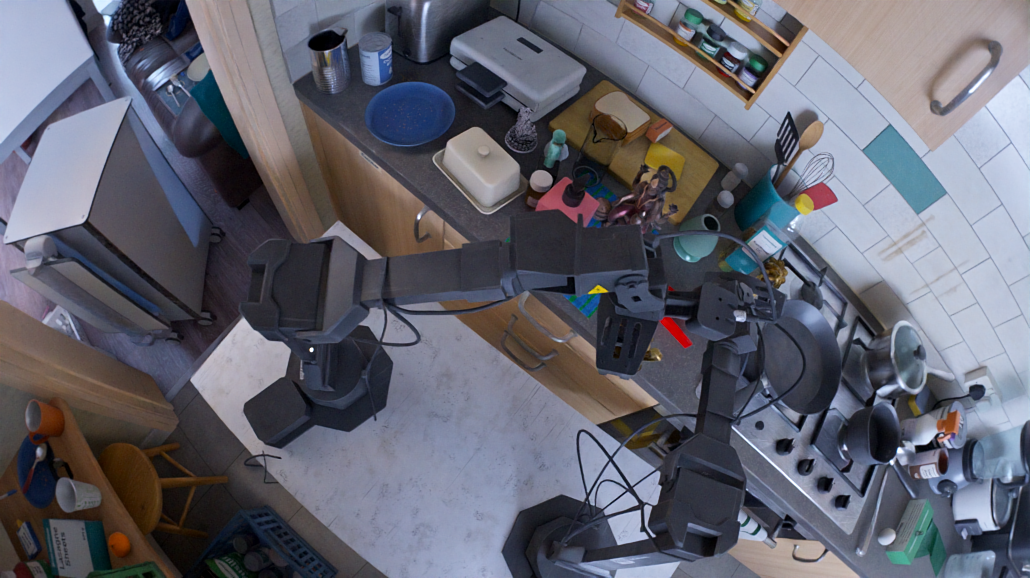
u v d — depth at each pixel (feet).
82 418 2.840
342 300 1.286
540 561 2.163
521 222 1.272
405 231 3.919
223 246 5.502
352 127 2.957
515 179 2.803
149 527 2.841
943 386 2.847
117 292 3.089
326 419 2.490
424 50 3.120
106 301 3.180
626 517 2.568
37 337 2.347
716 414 1.574
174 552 3.871
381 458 2.491
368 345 2.700
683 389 2.622
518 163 3.039
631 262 1.179
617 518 2.559
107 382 3.240
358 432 2.524
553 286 1.300
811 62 2.242
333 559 4.344
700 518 1.290
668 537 1.312
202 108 3.966
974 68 0.912
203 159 4.405
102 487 2.131
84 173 2.582
